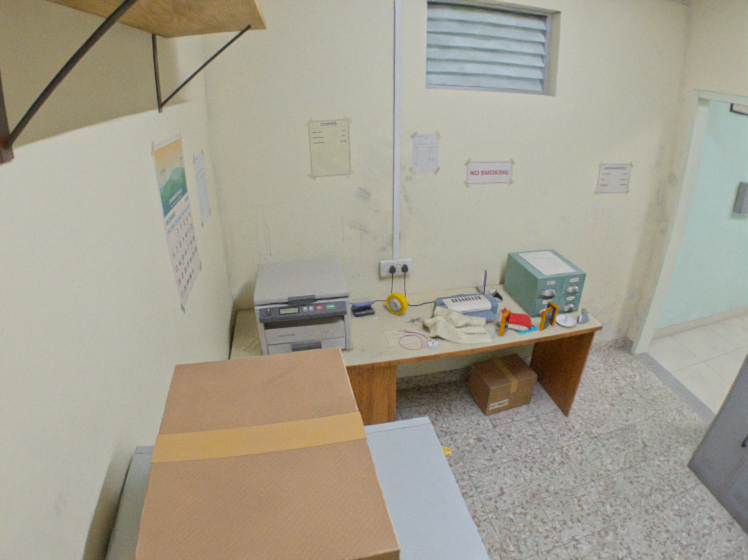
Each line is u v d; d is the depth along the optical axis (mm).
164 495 398
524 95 2155
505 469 2192
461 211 2383
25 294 475
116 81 807
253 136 1973
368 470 449
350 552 354
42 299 519
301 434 497
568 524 1821
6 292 432
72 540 463
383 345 2055
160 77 1134
